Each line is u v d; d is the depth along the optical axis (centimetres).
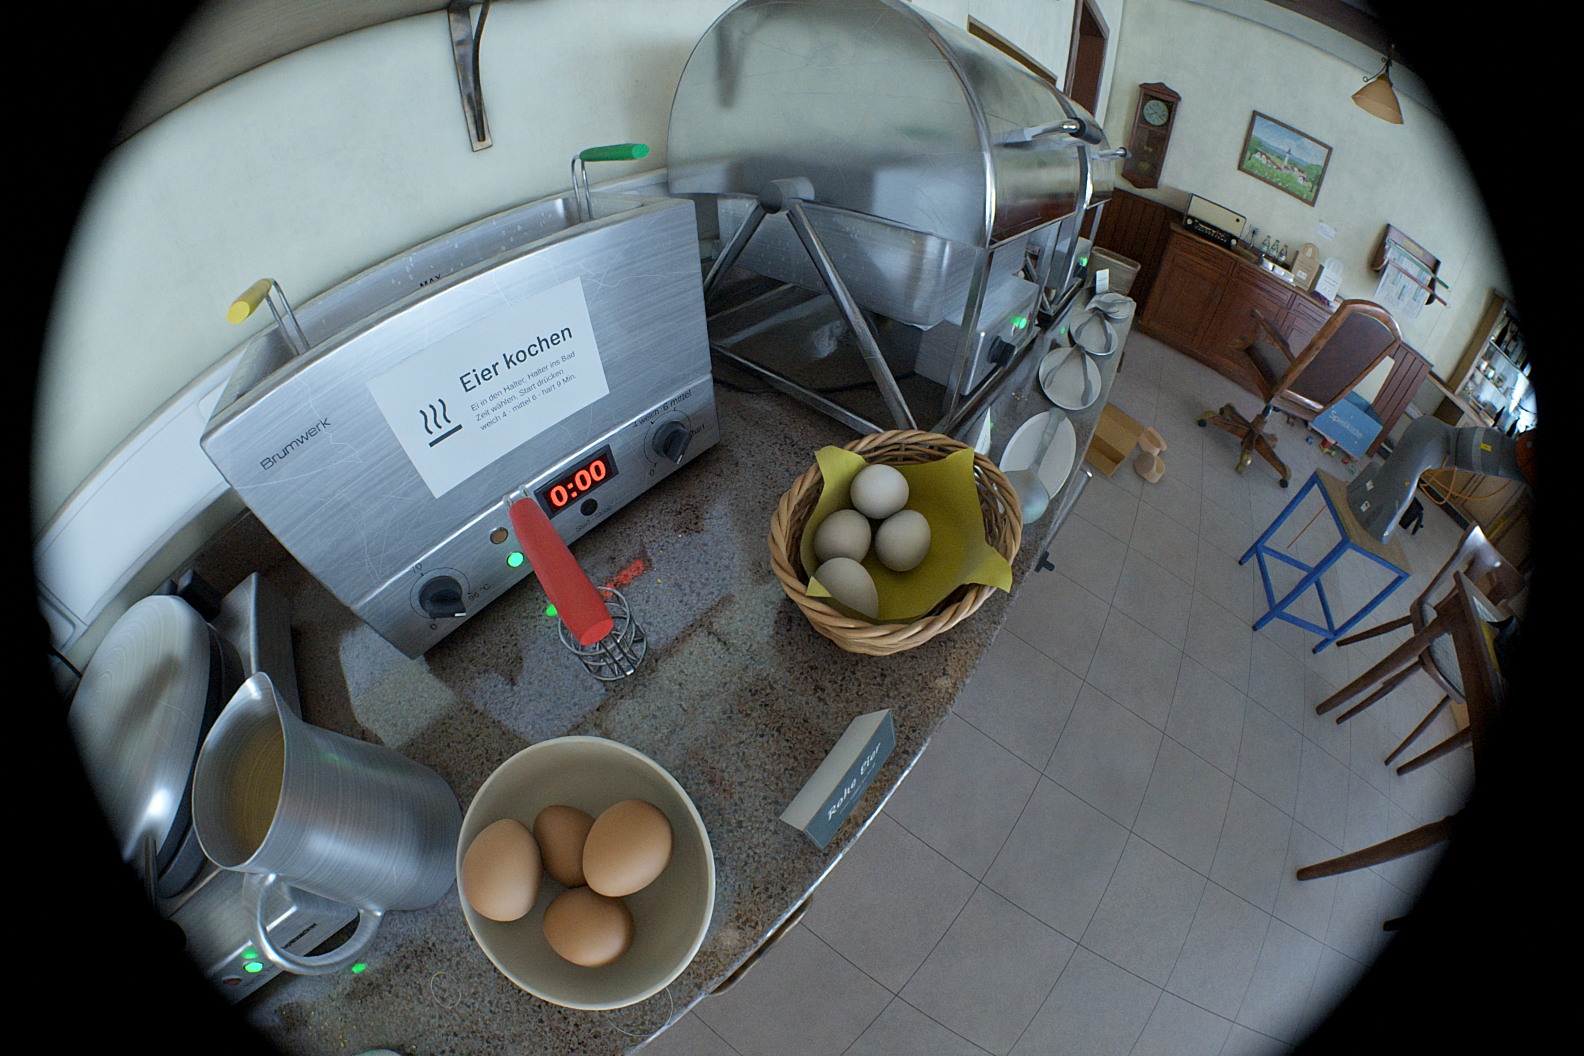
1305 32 82.5
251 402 13.5
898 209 32.4
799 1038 54.6
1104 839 79.5
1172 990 45.4
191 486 21.7
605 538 39.3
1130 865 72.9
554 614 33.7
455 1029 11.3
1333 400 128.5
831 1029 56.0
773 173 38.1
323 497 18.7
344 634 30.2
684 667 31.0
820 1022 57.3
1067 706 107.1
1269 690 96.5
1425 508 145.9
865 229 38.1
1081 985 54.3
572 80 39.3
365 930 11.9
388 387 19.8
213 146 14.1
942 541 37.2
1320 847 54.1
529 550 14.0
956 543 36.7
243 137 16.2
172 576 22.7
